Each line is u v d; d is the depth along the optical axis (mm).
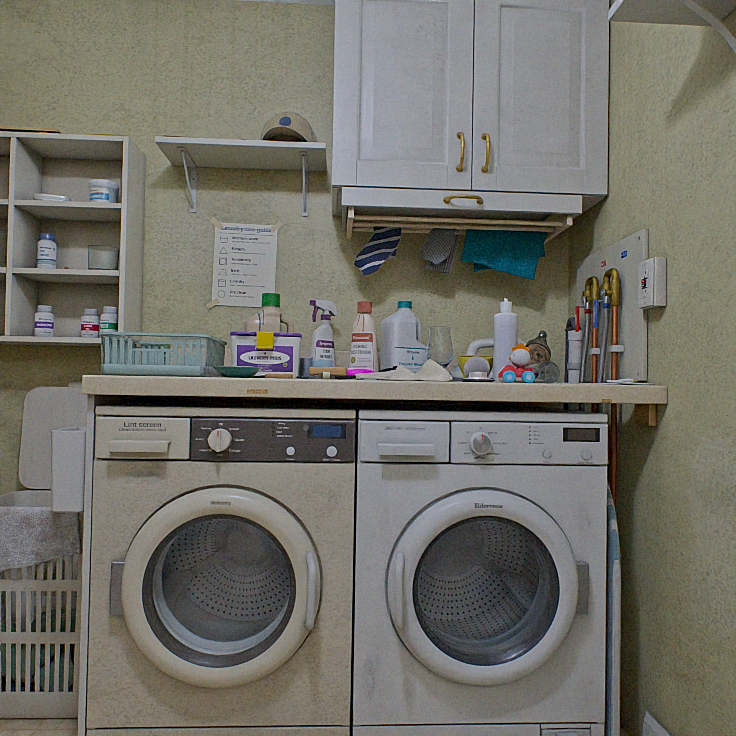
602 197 1857
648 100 1617
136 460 1454
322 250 2106
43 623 1851
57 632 1678
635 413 1611
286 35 2115
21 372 2043
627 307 1679
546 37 1836
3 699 1675
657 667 1519
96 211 1936
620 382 1514
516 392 1474
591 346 1910
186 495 1429
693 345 1393
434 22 1820
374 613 1470
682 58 1460
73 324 2050
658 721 1510
